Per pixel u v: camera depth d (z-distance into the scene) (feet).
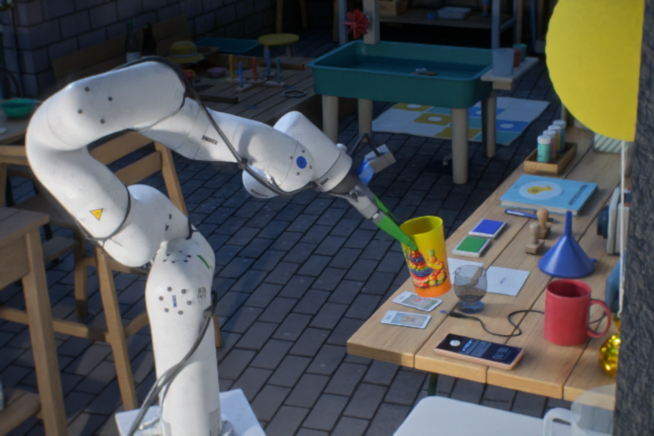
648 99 1.627
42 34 18.807
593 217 8.365
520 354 6.376
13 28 18.580
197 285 5.373
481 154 17.544
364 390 10.930
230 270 13.715
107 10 20.290
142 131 5.460
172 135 5.525
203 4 23.119
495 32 23.140
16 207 10.836
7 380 11.354
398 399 10.750
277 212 15.501
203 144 5.581
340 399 10.786
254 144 5.564
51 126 5.167
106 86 5.087
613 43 3.443
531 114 19.371
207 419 5.682
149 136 5.548
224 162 17.613
